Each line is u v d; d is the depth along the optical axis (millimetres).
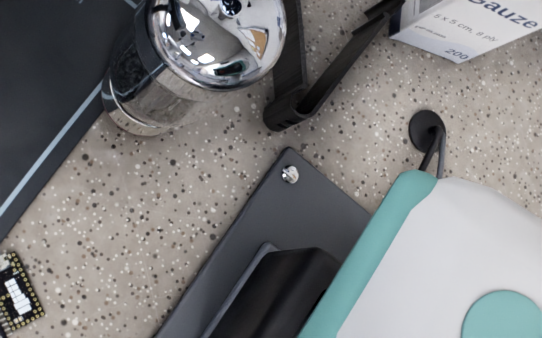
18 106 338
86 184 348
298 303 309
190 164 370
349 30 418
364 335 190
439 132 412
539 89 471
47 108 344
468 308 192
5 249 329
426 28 406
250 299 336
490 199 209
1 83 336
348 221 394
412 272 197
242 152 382
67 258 340
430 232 202
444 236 201
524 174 455
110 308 345
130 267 351
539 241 203
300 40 364
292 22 371
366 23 402
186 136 371
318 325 198
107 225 350
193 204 368
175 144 369
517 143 457
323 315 199
